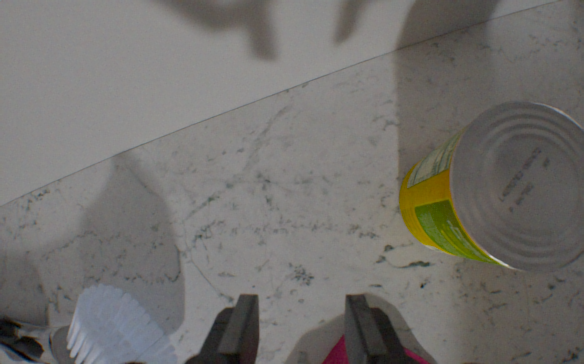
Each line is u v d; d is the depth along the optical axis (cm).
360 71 24.5
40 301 24.4
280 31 17.7
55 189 26.3
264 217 23.3
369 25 19.9
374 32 21.0
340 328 21.1
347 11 17.8
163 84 18.8
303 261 22.3
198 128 25.4
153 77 17.8
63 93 16.0
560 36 22.9
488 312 20.0
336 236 22.4
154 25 14.1
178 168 25.0
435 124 23.0
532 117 12.4
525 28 23.4
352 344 9.7
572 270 19.6
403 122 23.3
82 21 12.2
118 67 15.9
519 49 23.2
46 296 24.4
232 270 22.9
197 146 25.1
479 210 12.1
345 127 23.8
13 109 15.4
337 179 23.1
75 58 14.0
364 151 23.3
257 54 19.2
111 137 22.8
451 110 23.0
